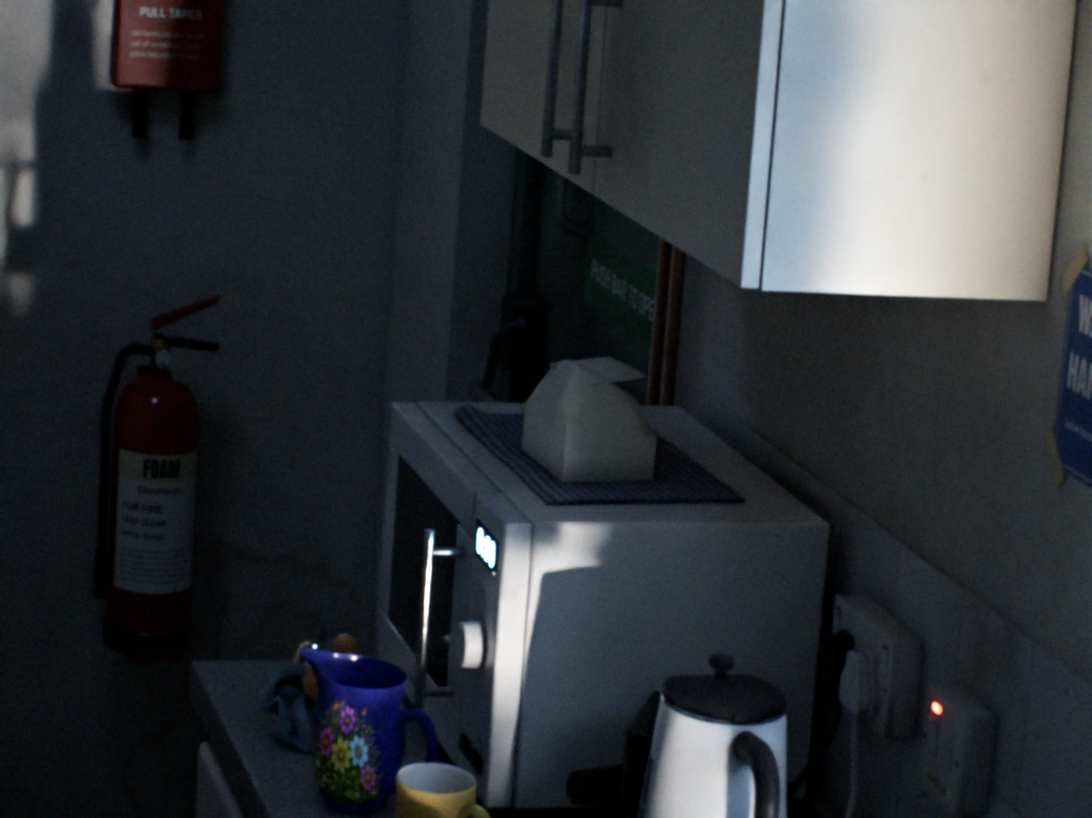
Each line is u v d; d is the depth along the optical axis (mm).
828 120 2468
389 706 2859
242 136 4697
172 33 4585
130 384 4617
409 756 3056
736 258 2484
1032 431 2600
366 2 4720
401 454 3222
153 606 4626
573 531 2860
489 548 2882
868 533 2927
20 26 4545
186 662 4841
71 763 4810
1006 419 2650
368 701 2844
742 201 2472
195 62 4607
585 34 2771
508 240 4477
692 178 2590
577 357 4237
